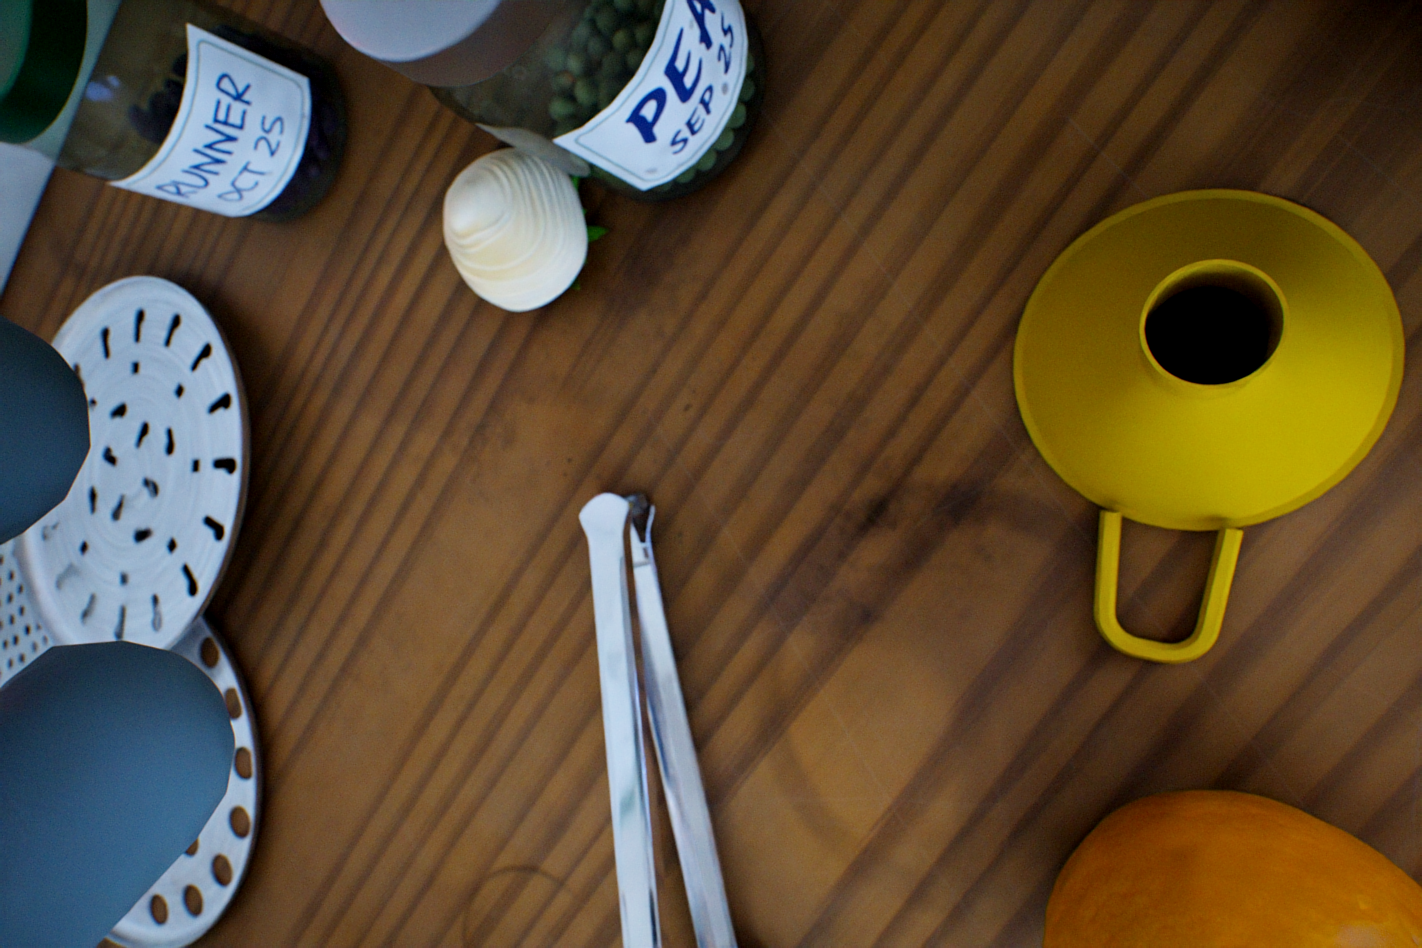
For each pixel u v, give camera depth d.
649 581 0.262
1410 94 0.185
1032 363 0.212
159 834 0.083
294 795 0.327
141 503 0.342
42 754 0.078
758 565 0.248
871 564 0.234
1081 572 0.212
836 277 0.239
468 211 0.239
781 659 0.245
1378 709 0.188
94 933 0.080
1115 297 0.188
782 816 0.245
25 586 0.366
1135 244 0.196
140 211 0.366
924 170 0.228
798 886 0.243
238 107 0.274
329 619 0.320
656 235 0.262
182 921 0.353
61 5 0.231
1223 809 0.171
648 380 0.263
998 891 0.221
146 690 0.085
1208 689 0.201
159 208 0.361
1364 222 0.189
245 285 0.339
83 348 0.371
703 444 0.256
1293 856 0.157
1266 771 0.196
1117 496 0.205
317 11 0.322
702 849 0.255
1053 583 0.215
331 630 0.319
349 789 0.315
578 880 0.274
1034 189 0.217
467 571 0.293
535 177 0.249
